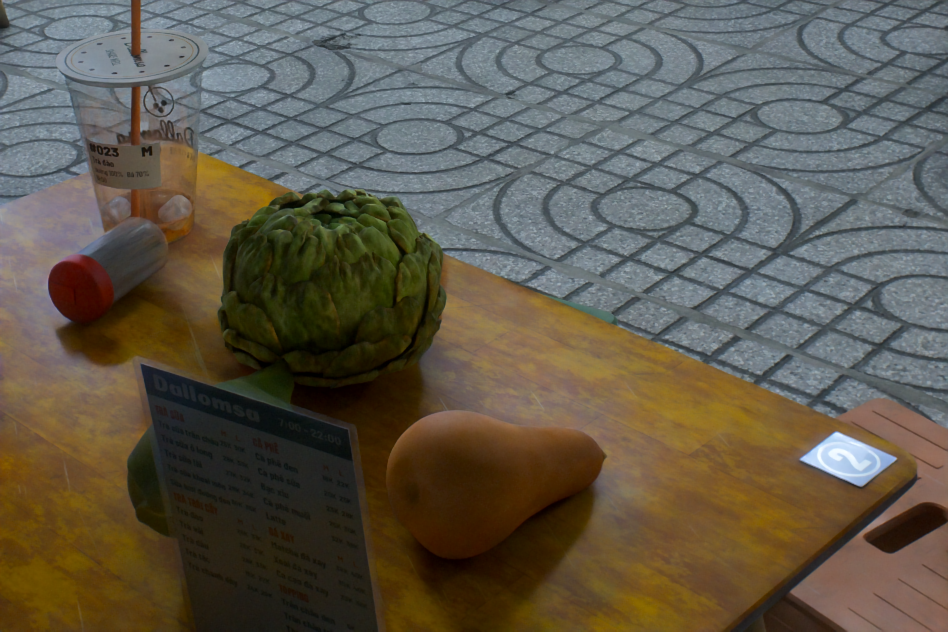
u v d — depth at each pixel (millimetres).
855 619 1105
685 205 2293
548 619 774
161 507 772
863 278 2094
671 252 2170
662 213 2273
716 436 901
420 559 815
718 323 2003
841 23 2919
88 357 997
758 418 916
